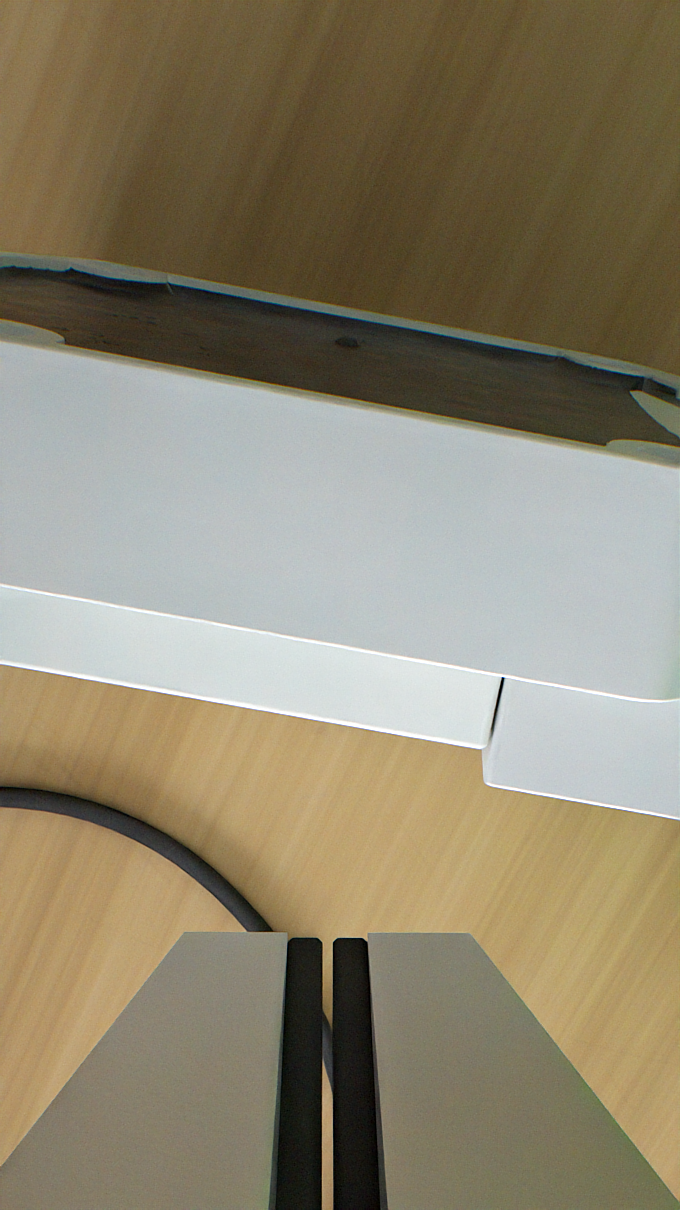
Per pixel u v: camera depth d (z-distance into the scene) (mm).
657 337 267
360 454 186
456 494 188
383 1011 97
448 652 195
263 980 101
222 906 308
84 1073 87
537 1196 75
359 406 184
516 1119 83
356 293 265
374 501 188
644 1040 318
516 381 240
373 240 262
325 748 295
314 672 212
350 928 309
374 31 250
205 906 308
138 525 190
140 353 204
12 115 256
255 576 192
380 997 99
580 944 310
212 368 203
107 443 186
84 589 193
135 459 187
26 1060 322
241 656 211
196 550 191
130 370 183
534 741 215
